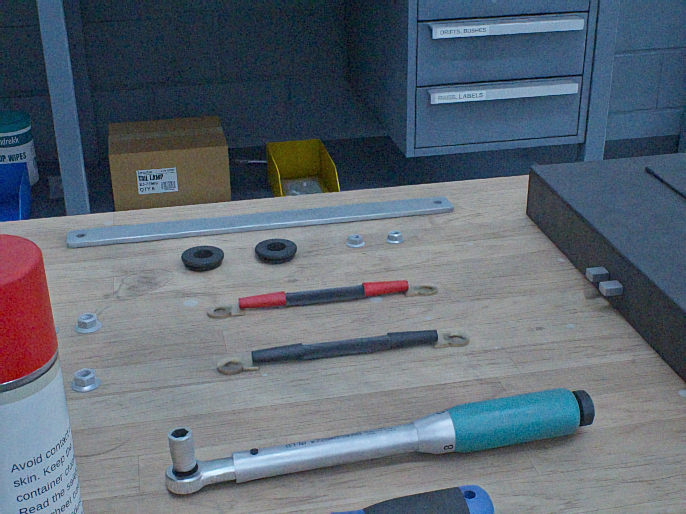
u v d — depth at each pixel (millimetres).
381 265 944
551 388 753
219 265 945
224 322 849
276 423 716
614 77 3228
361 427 711
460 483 654
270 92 3016
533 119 2390
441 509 590
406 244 985
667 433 700
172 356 801
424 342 807
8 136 2669
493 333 827
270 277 924
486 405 676
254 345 815
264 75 2992
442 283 909
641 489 646
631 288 828
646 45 3203
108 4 2812
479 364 784
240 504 637
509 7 2259
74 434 707
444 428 666
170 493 648
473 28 2226
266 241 970
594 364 782
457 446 668
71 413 731
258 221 1025
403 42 2284
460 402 738
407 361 790
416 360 791
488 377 767
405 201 1068
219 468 648
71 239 991
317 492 647
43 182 2785
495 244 983
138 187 2564
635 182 980
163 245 990
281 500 641
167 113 2978
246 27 2918
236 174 2823
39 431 515
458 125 2356
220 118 3018
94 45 2852
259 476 652
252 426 714
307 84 3029
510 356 795
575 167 1019
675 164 1024
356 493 646
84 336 831
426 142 2358
